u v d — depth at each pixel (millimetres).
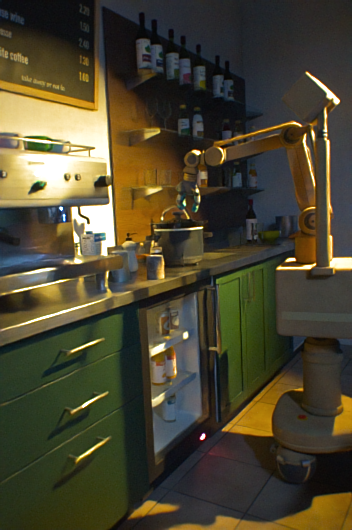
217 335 2218
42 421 1341
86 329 1489
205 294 2223
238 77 3866
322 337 1888
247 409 2738
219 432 2476
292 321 1919
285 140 1959
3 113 1938
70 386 1434
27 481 1299
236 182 3644
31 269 1411
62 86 2183
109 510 1611
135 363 1720
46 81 2099
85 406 1428
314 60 3699
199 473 2106
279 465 1966
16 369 1257
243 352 2580
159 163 2895
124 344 1660
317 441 1893
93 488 1537
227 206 3747
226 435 2441
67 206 1546
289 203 3950
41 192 1427
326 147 1758
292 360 3542
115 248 2545
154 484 1939
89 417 1512
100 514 1571
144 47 2500
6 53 1904
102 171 1666
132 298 1643
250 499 1904
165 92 2933
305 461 1905
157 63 2607
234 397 2510
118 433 1643
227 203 3745
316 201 1798
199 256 2226
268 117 3947
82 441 1486
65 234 1779
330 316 1860
